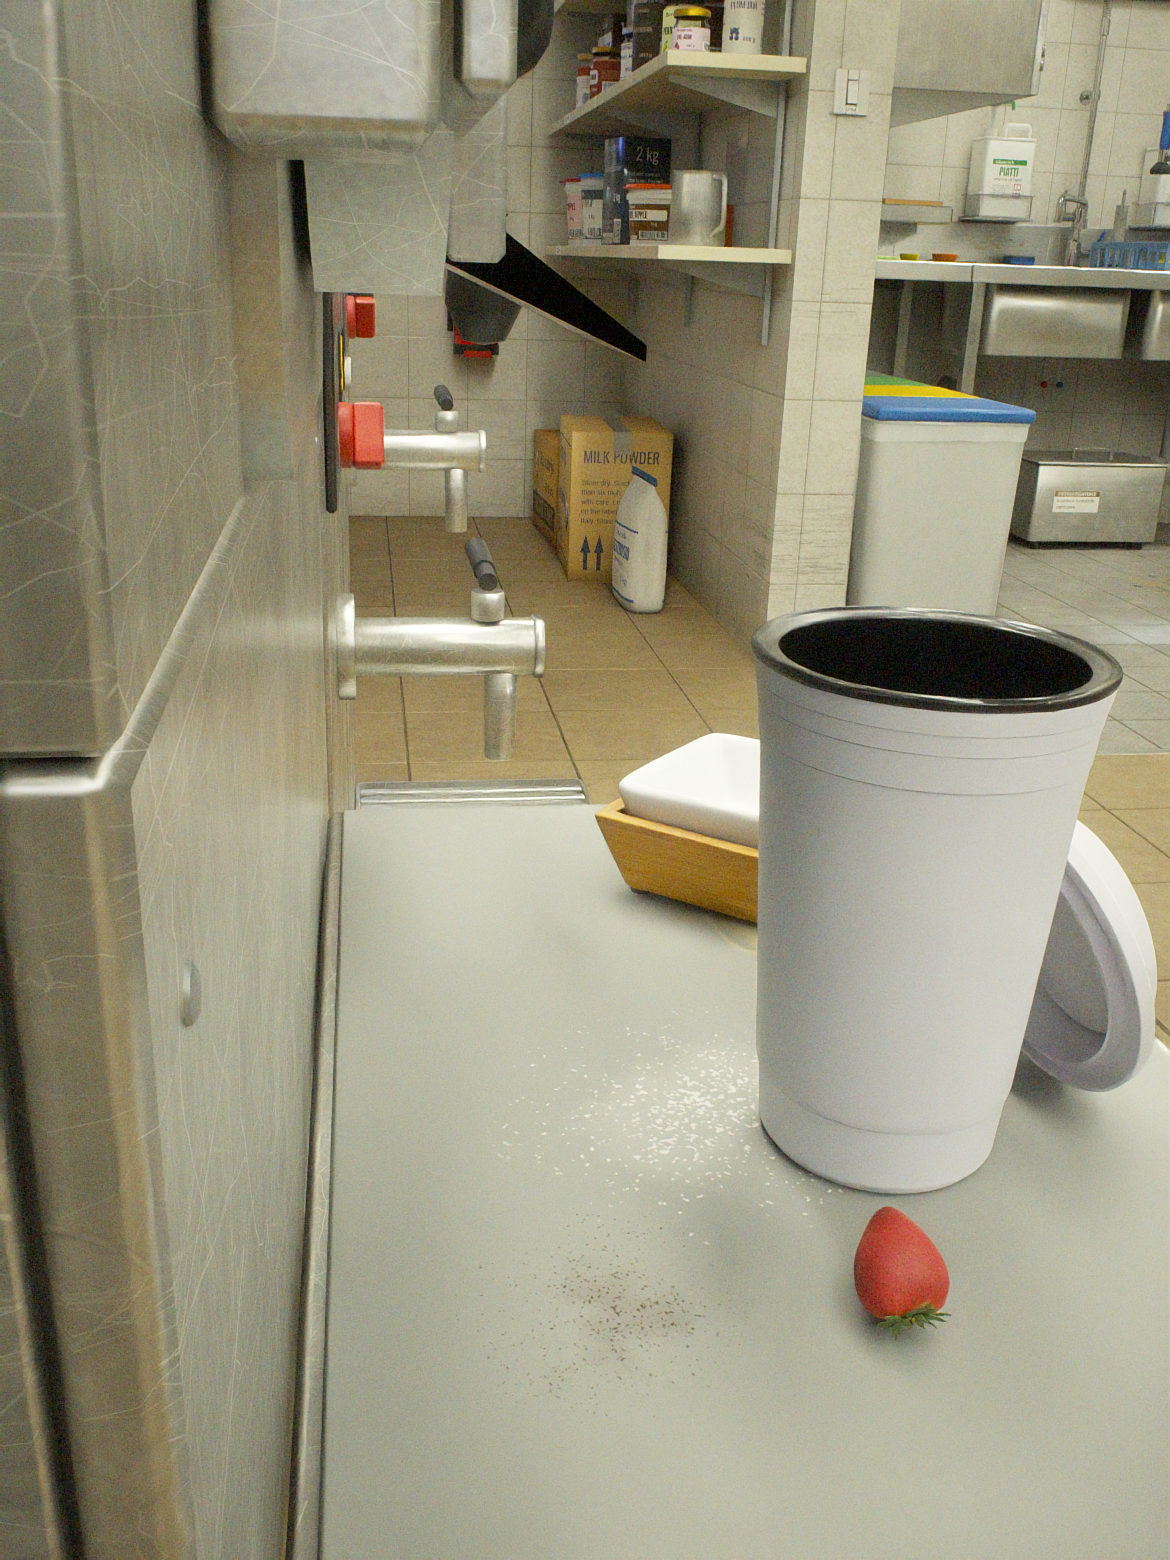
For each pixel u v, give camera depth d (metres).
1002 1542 0.294
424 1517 0.295
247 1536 0.226
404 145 0.206
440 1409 0.323
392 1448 0.312
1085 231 4.891
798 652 0.408
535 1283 0.364
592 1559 0.287
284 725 0.369
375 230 0.307
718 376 3.561
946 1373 0.339
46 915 0.131
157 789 0.149
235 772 0.234
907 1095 0.385
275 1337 0.294
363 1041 0.472
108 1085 0.138
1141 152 4.838
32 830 0.128
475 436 1.479
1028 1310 0.361
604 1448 0.314
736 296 3.374
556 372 4.811
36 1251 0.147
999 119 4.732
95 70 0.120
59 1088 0.137
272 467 0.278
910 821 0.353
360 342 4.684
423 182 0.293
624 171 3.684
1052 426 5.134
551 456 4.443
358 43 0.198
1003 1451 0.317
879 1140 0.394
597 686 3.053
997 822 0.353
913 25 2.830
